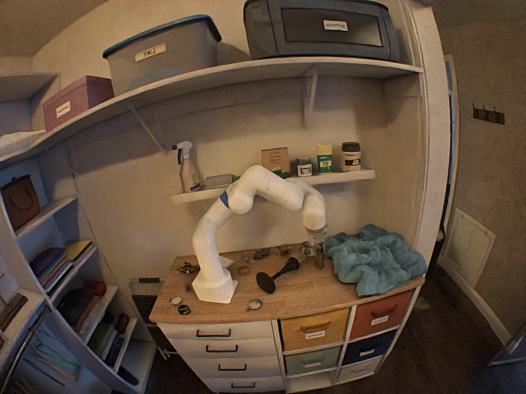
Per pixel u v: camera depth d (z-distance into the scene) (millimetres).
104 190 971
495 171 1051
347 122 906
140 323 1351
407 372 1010
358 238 1061
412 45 527
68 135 770
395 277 733
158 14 654
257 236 1104
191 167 887
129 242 1095
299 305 747
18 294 502
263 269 967
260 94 834
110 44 679
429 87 557
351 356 930
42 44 525
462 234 1544
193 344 811
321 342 849
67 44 611
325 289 800
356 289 727
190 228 1073
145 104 799
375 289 727
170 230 1074
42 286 604
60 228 1023
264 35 505
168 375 1241
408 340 1258
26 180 653
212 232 777
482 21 562
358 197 1046
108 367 818
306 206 726
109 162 918
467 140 1325
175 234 1083
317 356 902
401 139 822
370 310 775
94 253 1098
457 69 1144
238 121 892
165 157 932
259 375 947
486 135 1074
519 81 525
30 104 686
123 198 995
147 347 1387
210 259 758
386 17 461
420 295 1632
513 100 662
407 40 535
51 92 697
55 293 654
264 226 1084
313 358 908
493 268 1092
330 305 722
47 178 890
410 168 798
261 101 863
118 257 1134
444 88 553
